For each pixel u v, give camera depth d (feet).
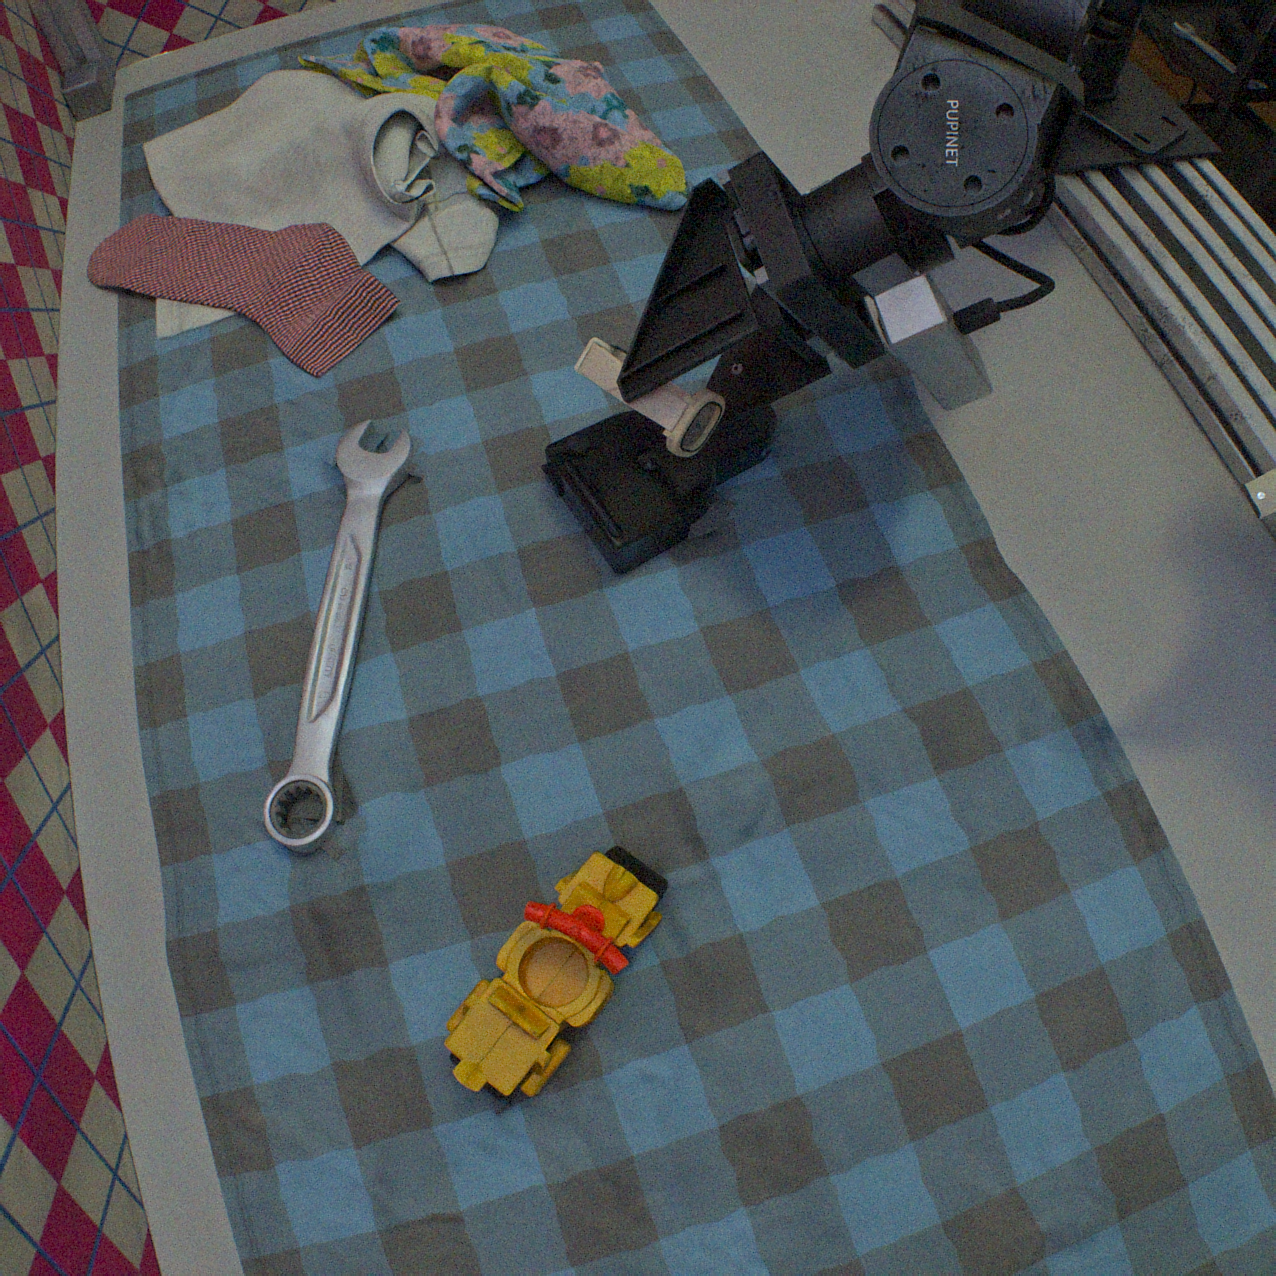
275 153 2.015
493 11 2.520
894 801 1.541
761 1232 1.260
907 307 1.145
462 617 1.673
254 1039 1.363
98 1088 1.267
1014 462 1.833
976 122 0.962
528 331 1.954
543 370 1.909
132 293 2.025
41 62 2.130
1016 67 0.928
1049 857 1.500
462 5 2.540
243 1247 1.225
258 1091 1.329
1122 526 1.776
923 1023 1.391
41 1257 0.961
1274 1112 1.309
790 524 1.756
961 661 1.647
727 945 1.424
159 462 1.815
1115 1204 1.253
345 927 1.433
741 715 1.602
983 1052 1.370
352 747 1.546
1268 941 1.434
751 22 2.500
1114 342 1.983
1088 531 1.769
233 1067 1.342
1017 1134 1.315
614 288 2.009
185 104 2.356
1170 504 1.801
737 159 2.206
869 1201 1.278
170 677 1.617
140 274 2.014
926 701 1.610
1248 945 1.432
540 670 1.632
